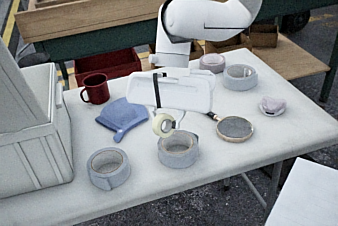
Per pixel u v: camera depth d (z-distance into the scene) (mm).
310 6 1712
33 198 819
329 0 1719
